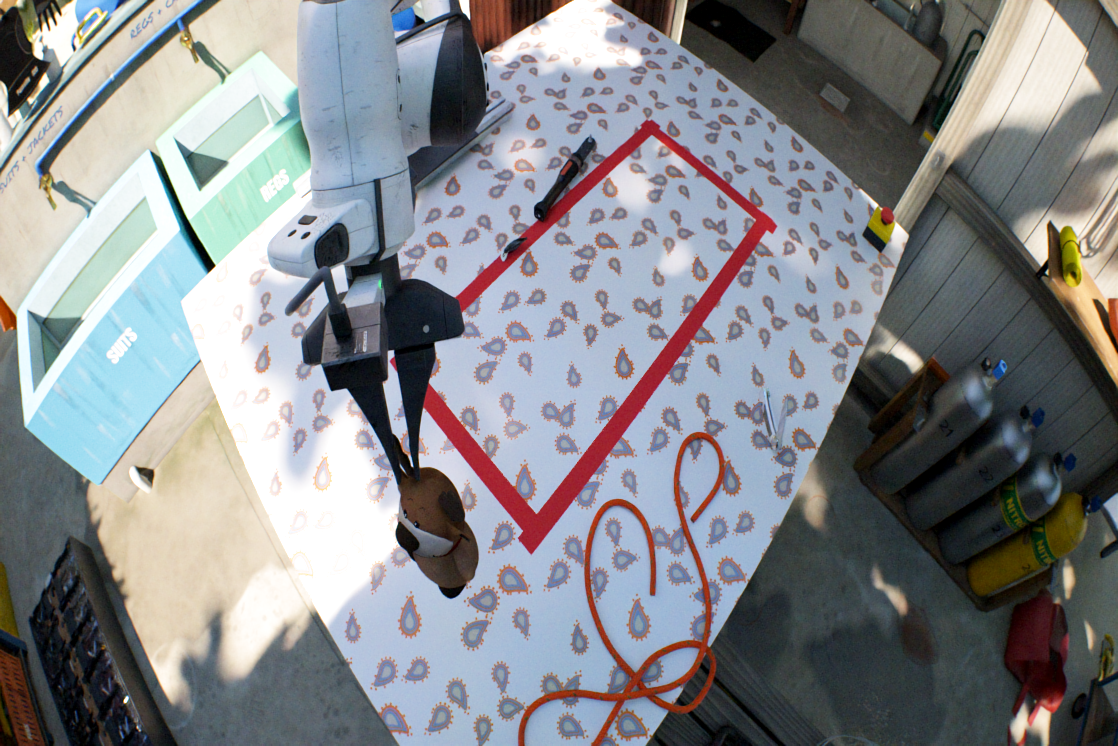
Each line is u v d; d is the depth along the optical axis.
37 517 1.517
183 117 1.661
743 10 3.360
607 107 1.313
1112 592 1.472
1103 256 0.860
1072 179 0.877
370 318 0.314
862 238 1.162
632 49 1.448
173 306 1.499
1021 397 1.341
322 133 0.334
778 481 0.883
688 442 0.904
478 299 1.029
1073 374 1.106
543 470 0.882
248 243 1.082
